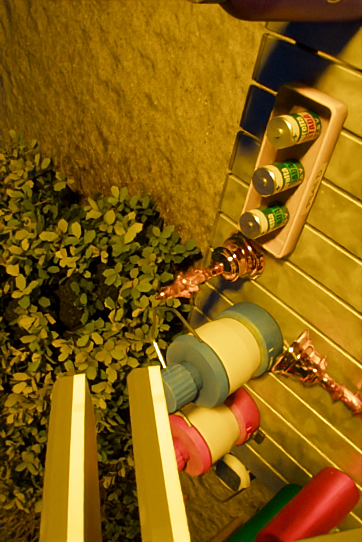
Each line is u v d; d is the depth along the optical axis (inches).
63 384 4.97
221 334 25.26
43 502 3.79
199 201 70.10
